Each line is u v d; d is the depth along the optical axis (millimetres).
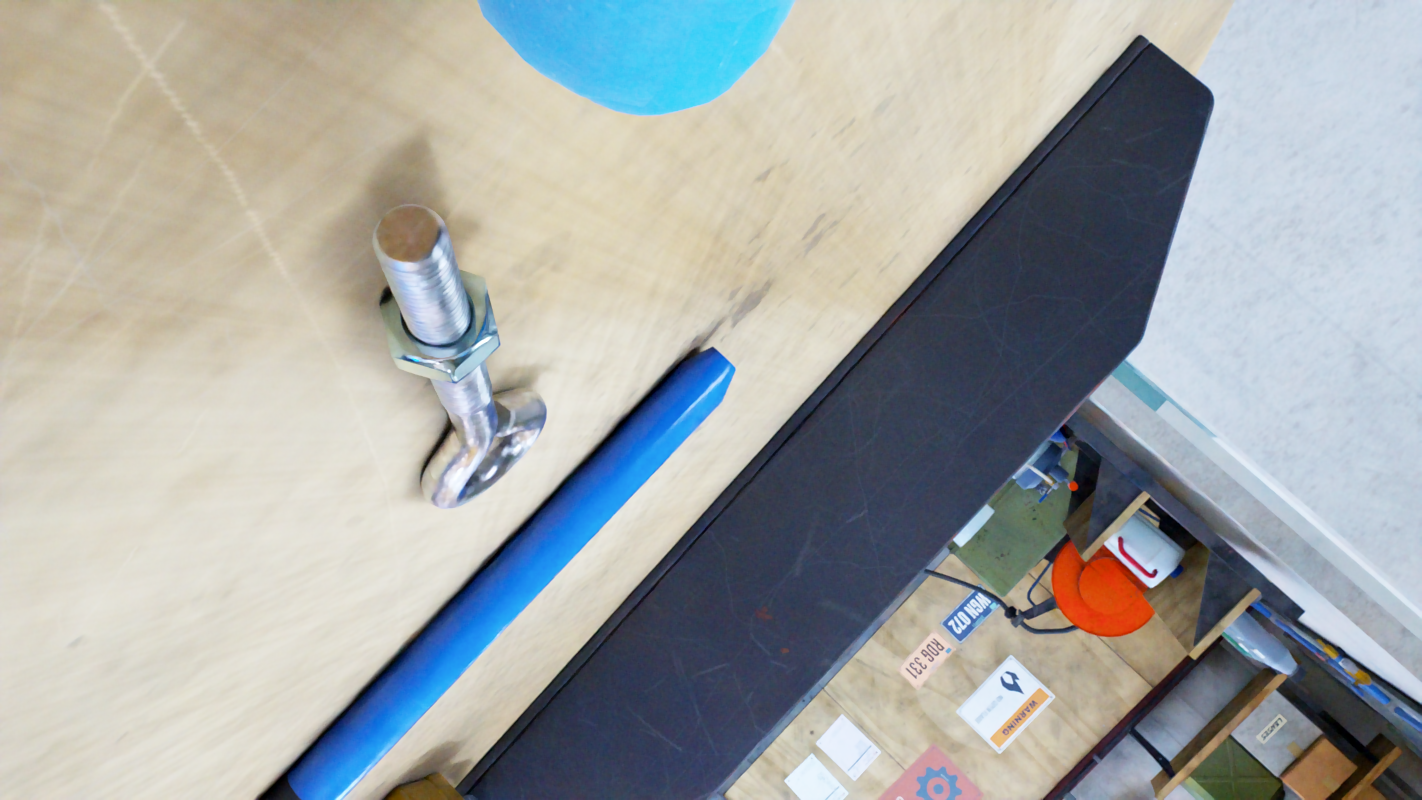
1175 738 6591
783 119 171
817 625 381
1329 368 1727
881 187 249
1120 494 3196
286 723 199
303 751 220
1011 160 354
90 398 94
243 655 160
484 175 116
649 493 296
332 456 136
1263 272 1750
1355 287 1724
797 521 383
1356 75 1733
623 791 392
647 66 72
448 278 106
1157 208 363
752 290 228
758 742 383
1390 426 1708
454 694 289
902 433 377
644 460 221
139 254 86
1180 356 1771
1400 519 1701
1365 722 6408
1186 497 3704
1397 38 1723
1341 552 2947
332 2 83
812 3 148
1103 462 3208
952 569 6768
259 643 162
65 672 124
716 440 314
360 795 290
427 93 99
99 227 81
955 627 6753
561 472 217
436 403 148
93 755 146
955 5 196
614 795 393
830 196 222
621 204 147
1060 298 368
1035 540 5082
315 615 171
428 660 218
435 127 103
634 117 132
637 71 72
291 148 91
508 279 138
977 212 375
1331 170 1736
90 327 88
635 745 392
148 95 76
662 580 392
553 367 172
